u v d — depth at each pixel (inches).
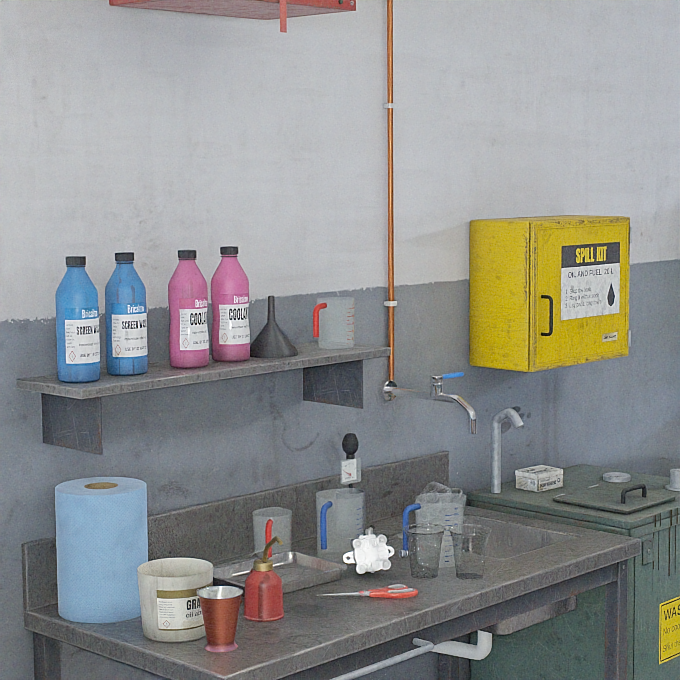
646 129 184.28
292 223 141.78
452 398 146.85
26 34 119.12
